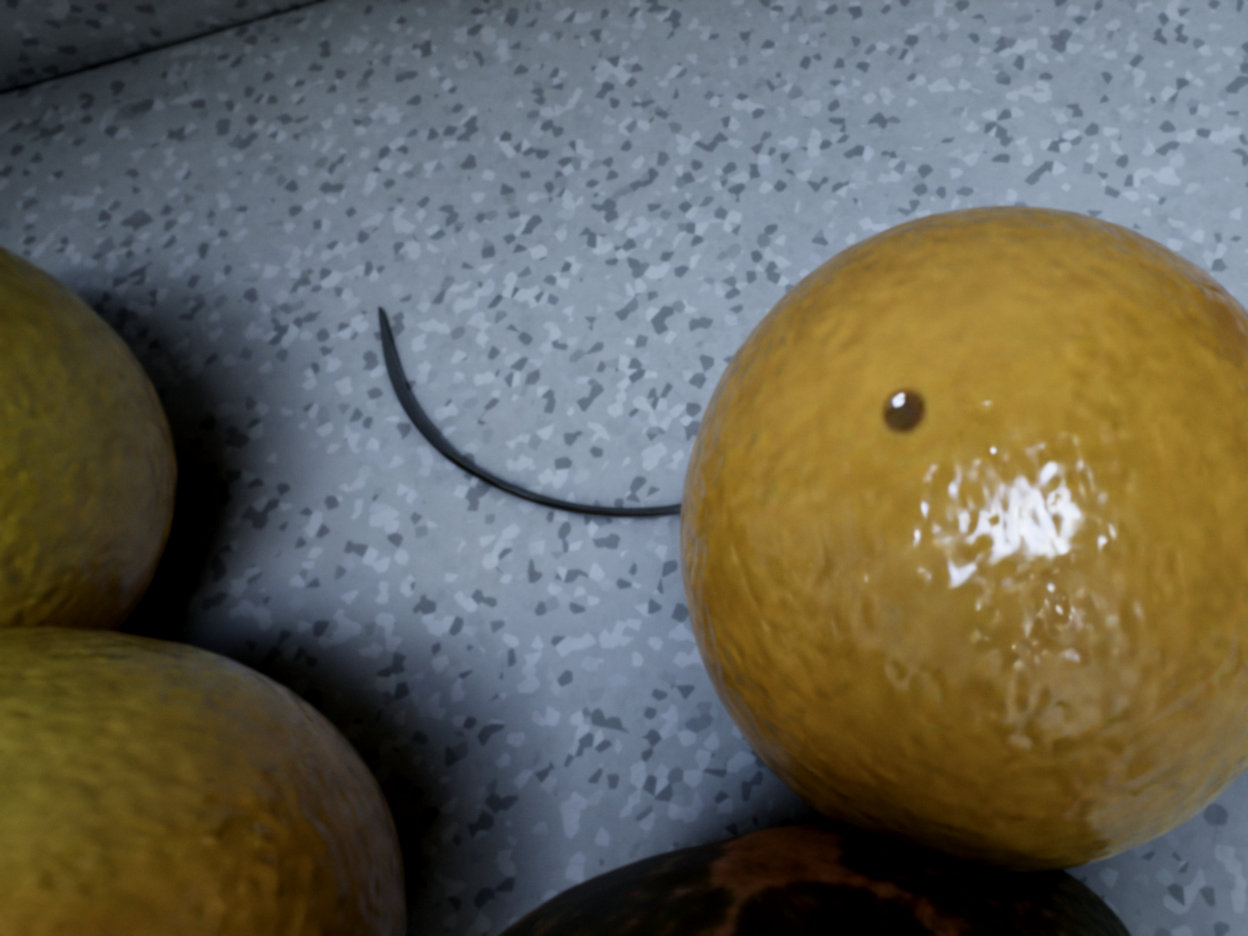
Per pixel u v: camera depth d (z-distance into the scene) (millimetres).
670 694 176
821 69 216
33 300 157
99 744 119
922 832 117
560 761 175
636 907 99
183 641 188
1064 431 106
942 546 105
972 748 108
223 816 122
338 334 206
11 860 109
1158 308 116
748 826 168
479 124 220
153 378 207
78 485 154
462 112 222
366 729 180
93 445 156
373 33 231
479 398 199
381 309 207
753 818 168
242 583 191
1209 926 157
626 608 182
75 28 225
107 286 215
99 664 129
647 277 204
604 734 175
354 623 186
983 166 205
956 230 124
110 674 128
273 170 221
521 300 205
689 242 206
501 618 184
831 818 127
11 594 148
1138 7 213
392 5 233
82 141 228
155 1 225
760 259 203
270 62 231
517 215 212
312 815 130
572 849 170
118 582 164
